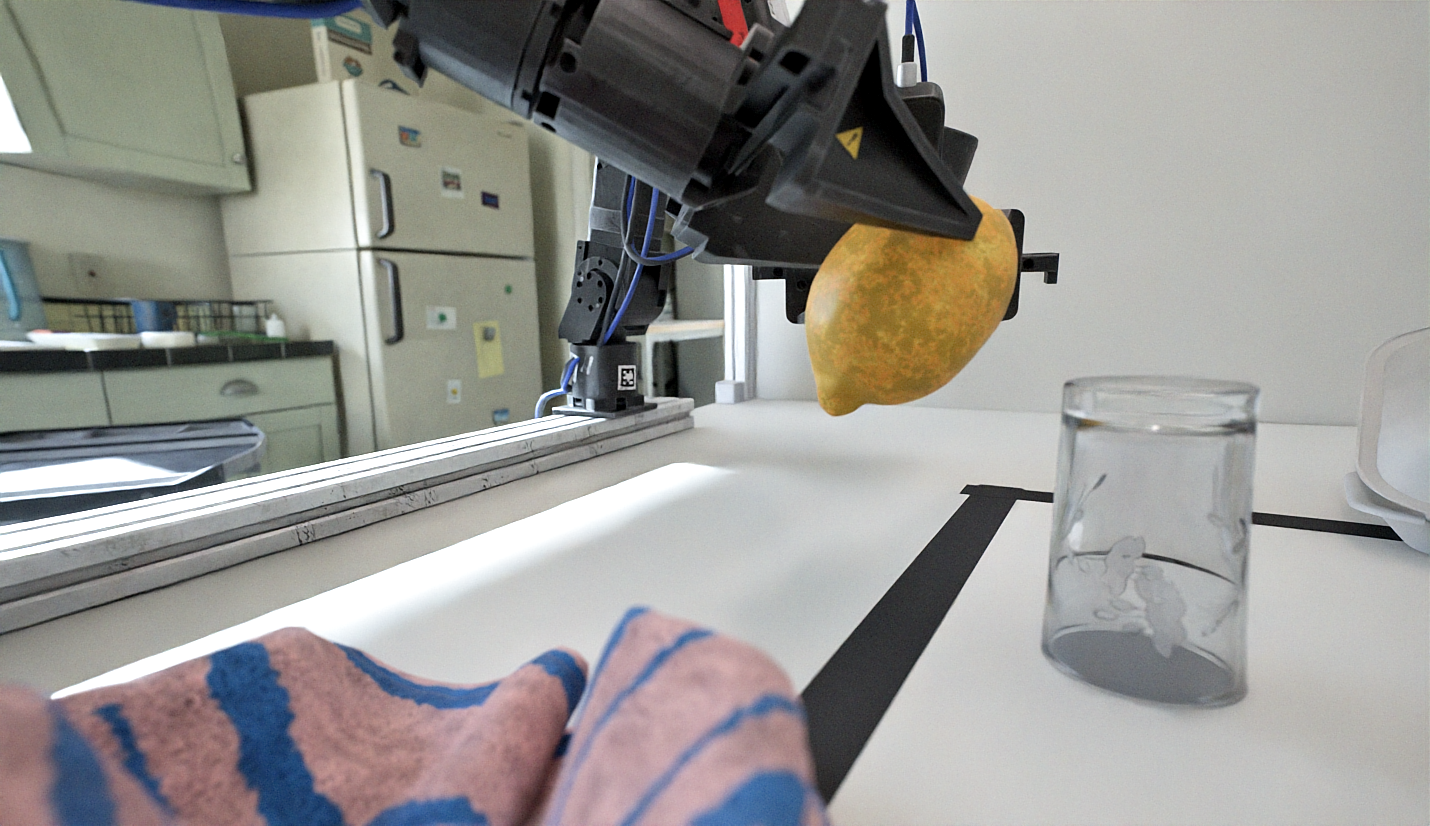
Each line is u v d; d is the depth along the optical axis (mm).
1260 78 726
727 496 508
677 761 121
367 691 243
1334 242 718
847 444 684
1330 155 713
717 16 560
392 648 292
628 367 679
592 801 128
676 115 258
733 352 993
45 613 331
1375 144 703
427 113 2529
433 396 2617
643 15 253
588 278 645
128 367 1974
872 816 193
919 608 320
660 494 516
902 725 234
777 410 904
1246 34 728
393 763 208
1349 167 710
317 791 189
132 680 230
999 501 485
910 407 908
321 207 2447
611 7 249
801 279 448
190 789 185
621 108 257
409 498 479
